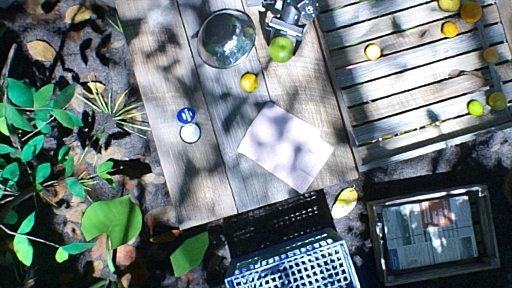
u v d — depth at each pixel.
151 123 2.973
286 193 2.969
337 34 3.007
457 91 3.003
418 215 3.694
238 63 2.879
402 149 2.999
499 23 3.028
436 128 3.000
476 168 3.794
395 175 3.794
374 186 3.793
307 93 2.977
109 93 3.782
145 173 3.792
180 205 2.967
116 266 3.683
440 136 3.000
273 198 2.969
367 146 2.999
